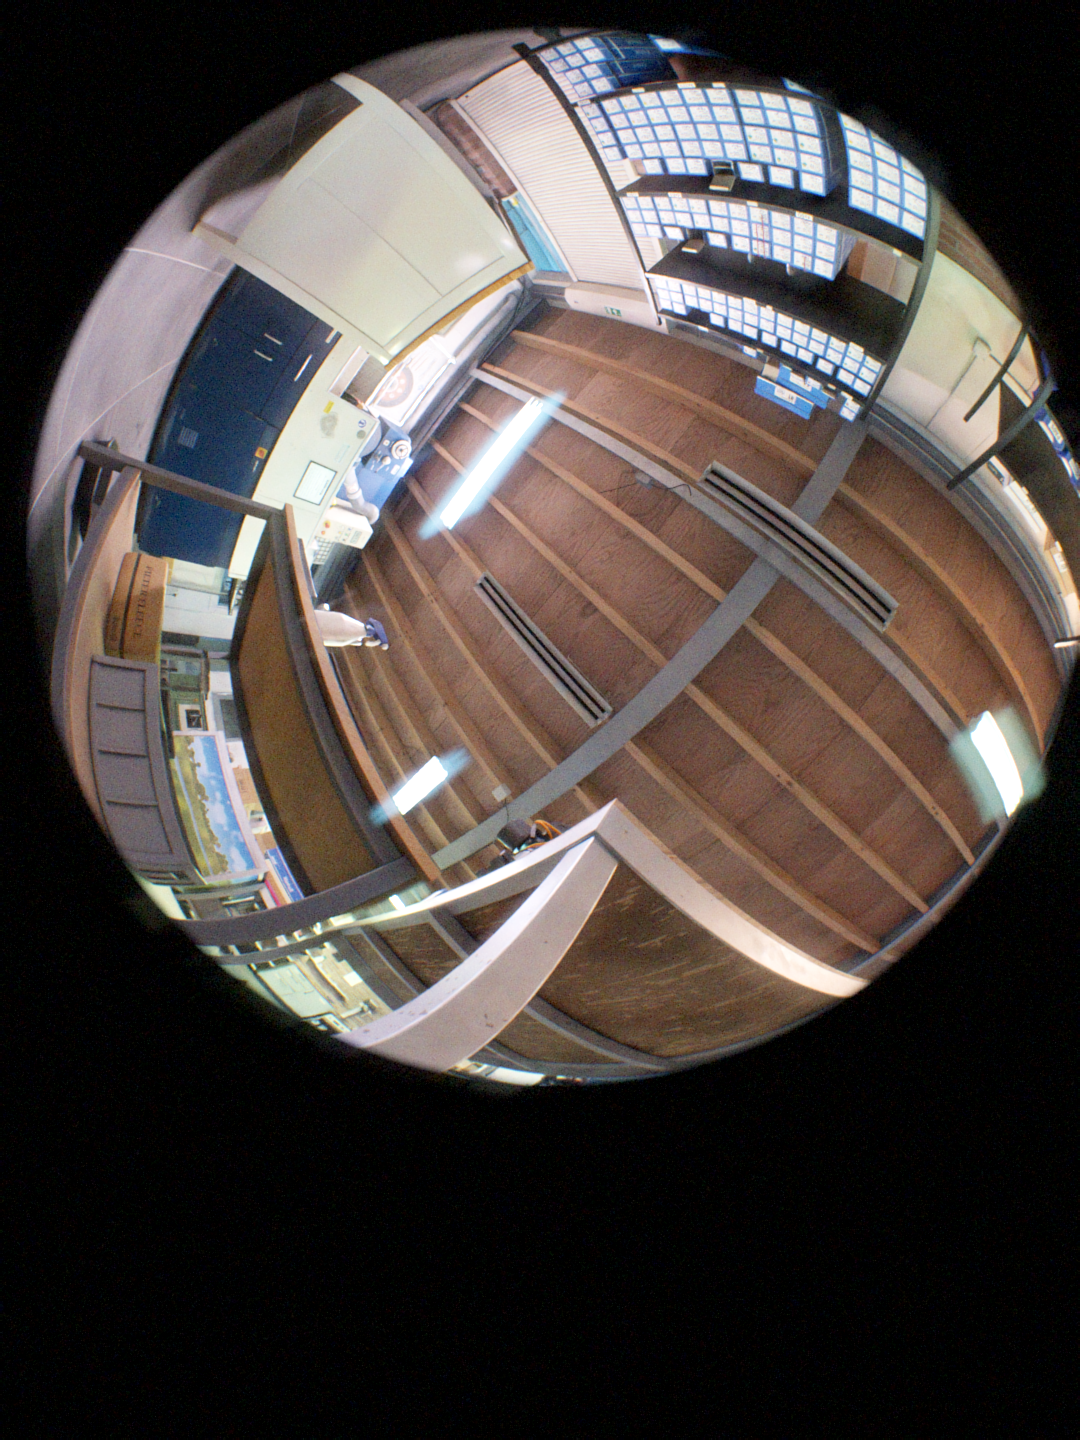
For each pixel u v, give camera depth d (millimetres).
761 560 1858
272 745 643
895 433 1425
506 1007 53
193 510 1299
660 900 207
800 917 1065
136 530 997
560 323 3483
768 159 347
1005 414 360
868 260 703
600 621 2501
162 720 323
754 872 1446
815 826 1367
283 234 377
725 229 748
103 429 272
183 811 570
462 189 460
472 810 2462
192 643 2885
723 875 1544
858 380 895
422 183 415
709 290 1119
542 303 3573
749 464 2206
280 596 607
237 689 839
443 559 3417
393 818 384
